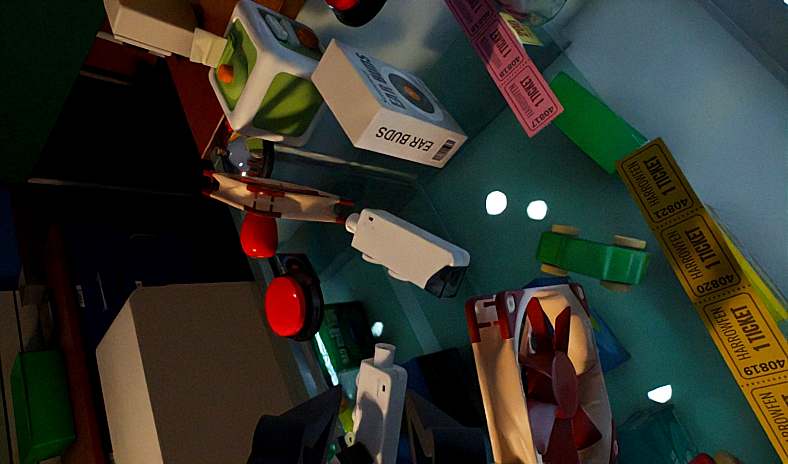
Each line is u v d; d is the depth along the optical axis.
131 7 0.626
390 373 0.418
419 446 0.212
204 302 1.267
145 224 2.530
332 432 0.227
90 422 1.391
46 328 1.703
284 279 0.522
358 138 0.316
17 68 1.732
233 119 0.457
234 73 0.440
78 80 2.806
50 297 1.644
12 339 1.799
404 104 0.329
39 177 2.231
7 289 1.929
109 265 1.719
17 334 1.819
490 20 0.357
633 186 0.290
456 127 0.372
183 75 0.762
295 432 0.173
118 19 0.629
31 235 2.114
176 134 2.943
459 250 0.373
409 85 0.370
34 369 1.502
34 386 1.479
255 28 0.424
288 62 0.422
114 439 1.270
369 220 0.426
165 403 1.076
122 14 0.626
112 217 2.427
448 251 0.364
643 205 0.287
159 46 0.686
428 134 0.347
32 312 1.896
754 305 0.250
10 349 1.777
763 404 0.249
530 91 0.336
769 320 0.246
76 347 1.483
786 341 0.242
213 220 2.622
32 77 1.783
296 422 0.176
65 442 1.491
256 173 0.571
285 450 0.171
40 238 2.132
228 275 2.037
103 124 2.736
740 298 0.255
